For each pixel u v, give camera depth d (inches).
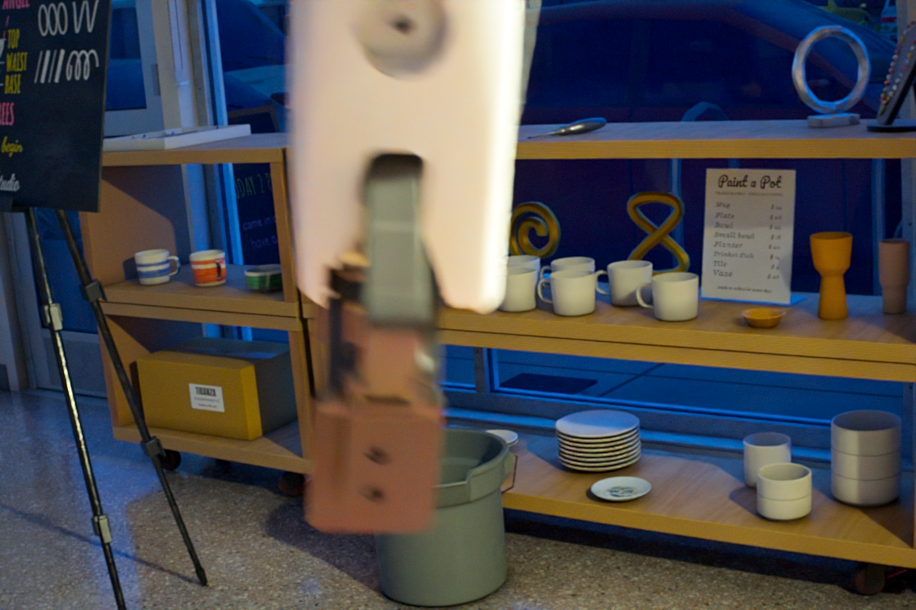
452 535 102.10
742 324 100.20
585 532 116.82
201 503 131.73
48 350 178.99
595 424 118.76
